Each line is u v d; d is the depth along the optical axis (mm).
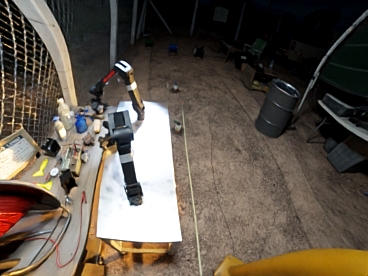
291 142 2399
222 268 1058
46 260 559
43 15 1047
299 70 5218
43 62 3243
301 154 2232
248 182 1779
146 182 899
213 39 6878
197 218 1425
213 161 1933
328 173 2009
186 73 3519
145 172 944
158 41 5371
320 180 1891
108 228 664
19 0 1007
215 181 1743
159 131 1196
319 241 1306
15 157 741
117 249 866
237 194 1656
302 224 1411
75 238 613
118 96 2593
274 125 2251
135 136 1129
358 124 1652
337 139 2337
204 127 2332
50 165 856
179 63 3908
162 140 1140
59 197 732
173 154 1925
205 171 1819
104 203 757
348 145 1929
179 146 2024
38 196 523
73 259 564
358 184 1933
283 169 1973
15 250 579
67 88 1466
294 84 4582
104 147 959
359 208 1652
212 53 4992
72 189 790
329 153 2201
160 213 784
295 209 1545
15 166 745
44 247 582
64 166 821
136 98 1130
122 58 3856
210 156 1980
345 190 1816
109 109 1349
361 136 1558
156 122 1259
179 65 3809
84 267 665
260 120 2418
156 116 1308
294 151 2257
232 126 2440
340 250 409
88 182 853
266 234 1331
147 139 1126
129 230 685
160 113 1341
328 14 46822
